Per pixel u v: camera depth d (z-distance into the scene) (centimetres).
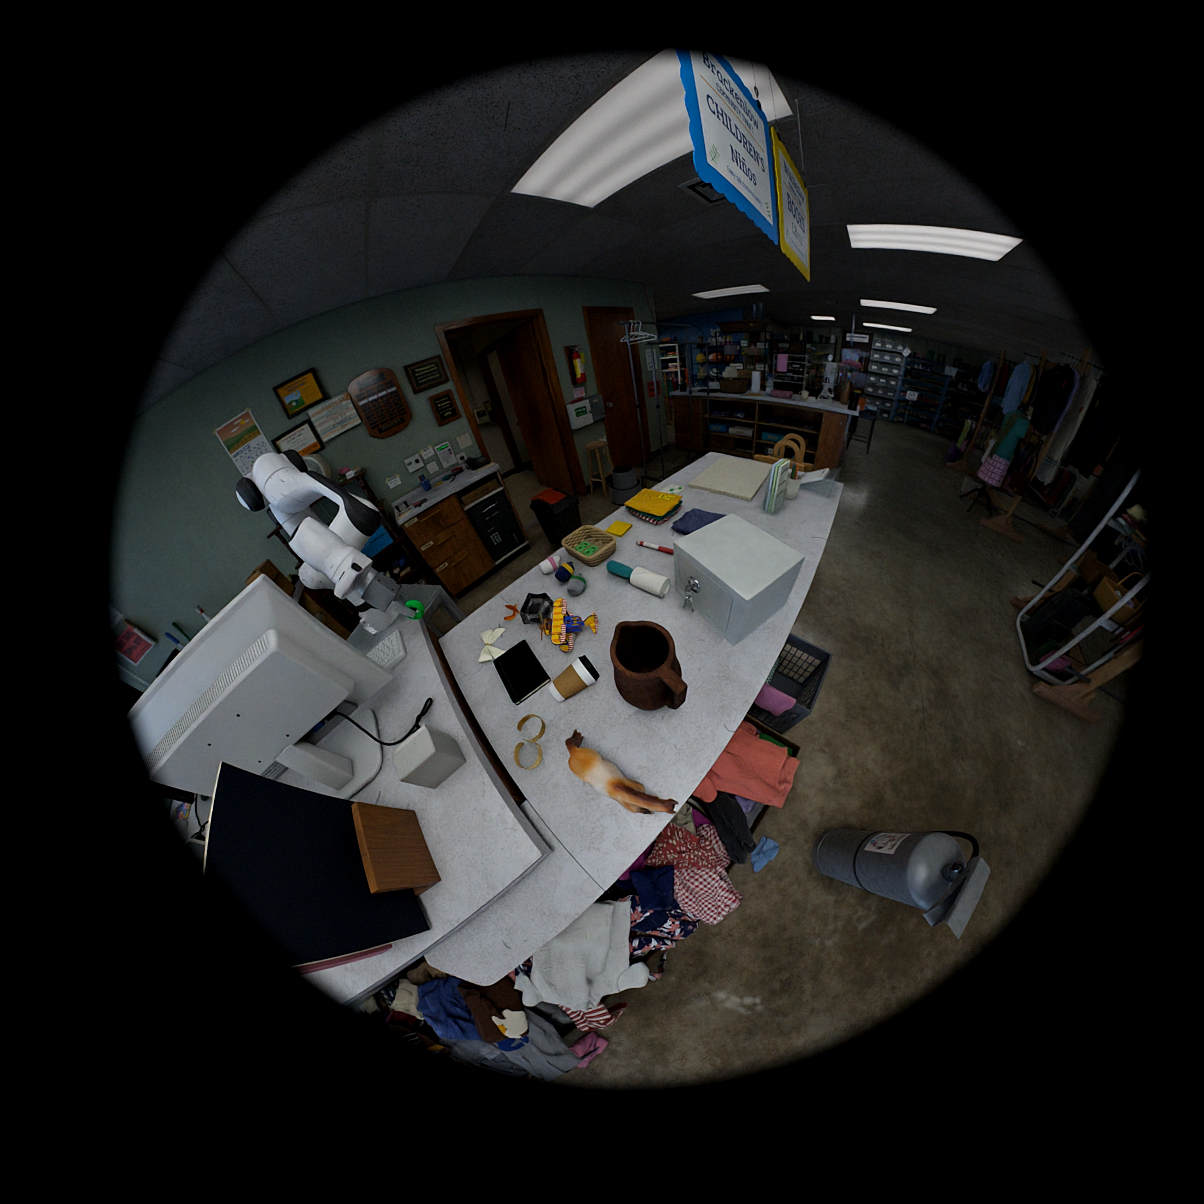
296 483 35.2
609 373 266.1
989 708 72.0
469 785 35.0
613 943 39.9
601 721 49.1
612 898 54.3
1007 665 80.9
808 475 106.1
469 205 54.7
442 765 33.9
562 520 211.3
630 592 74.4
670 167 51.6
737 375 399.7
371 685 38.2
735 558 54.0
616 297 220.7
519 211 70.5
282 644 21.8
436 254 81.9
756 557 53.2
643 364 293.6
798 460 132.8
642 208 85.3
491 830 29.5
